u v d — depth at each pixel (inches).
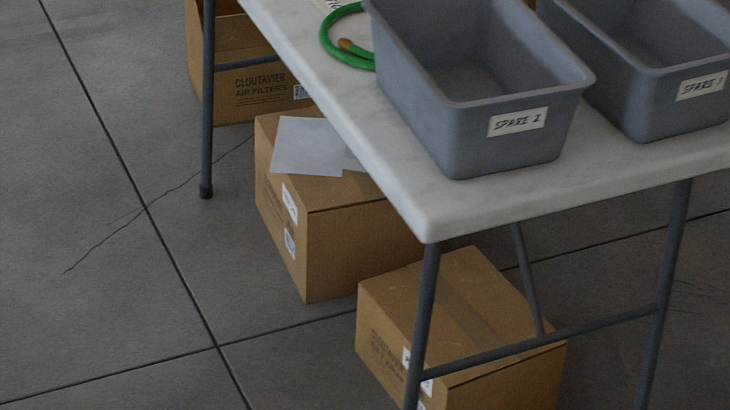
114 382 97.72
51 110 126.94
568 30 76.59
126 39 138.53
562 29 77.20
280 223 108.78
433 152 71.21
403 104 73.94
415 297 96.32
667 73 69.95
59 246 110.28
